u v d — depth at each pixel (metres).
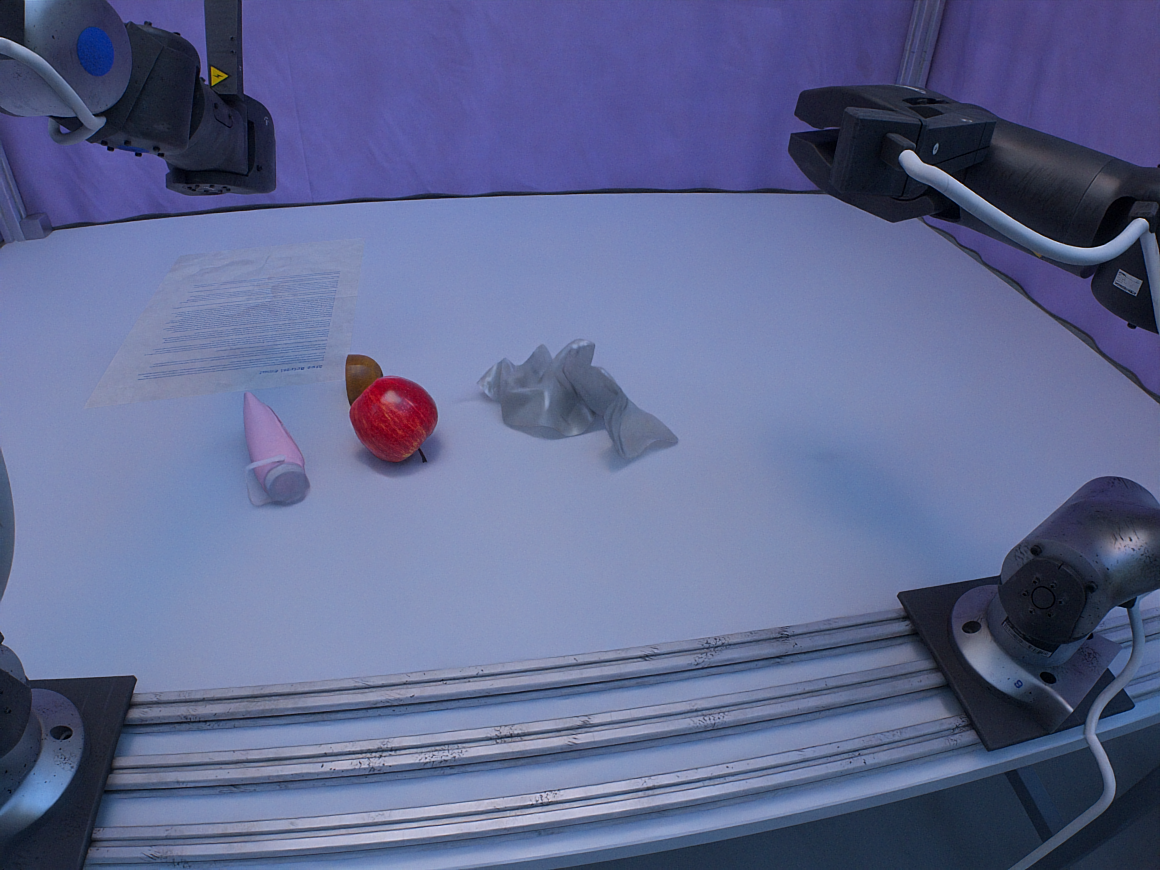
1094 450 0.688
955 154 0.312
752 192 1.383
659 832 0.382
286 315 0.846
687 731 0.417
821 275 0.999
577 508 0.593
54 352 0.769
